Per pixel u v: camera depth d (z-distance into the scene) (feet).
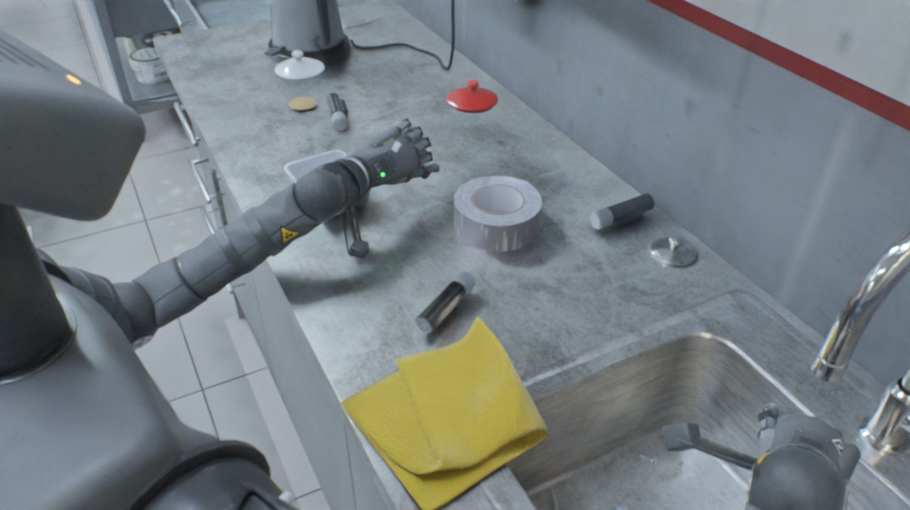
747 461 2.090
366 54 5.386
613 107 4.021
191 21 7.609
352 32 5.707
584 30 4.054
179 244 8.353
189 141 10.163
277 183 4.023
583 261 3.534
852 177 2.823
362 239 3.528
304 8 4.988
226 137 4.406
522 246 3.607
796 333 3.151
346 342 3.084
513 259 3.537
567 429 3.072
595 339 3.122
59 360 1.551
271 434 6.307
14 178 1.183
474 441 2.614
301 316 3.203
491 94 4.004
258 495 1.492
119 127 1.270
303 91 4.900
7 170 1.171
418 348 3.063
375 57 5.347
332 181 3.281
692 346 3.188
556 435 3.055
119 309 2.911
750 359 3.036
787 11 2.869
